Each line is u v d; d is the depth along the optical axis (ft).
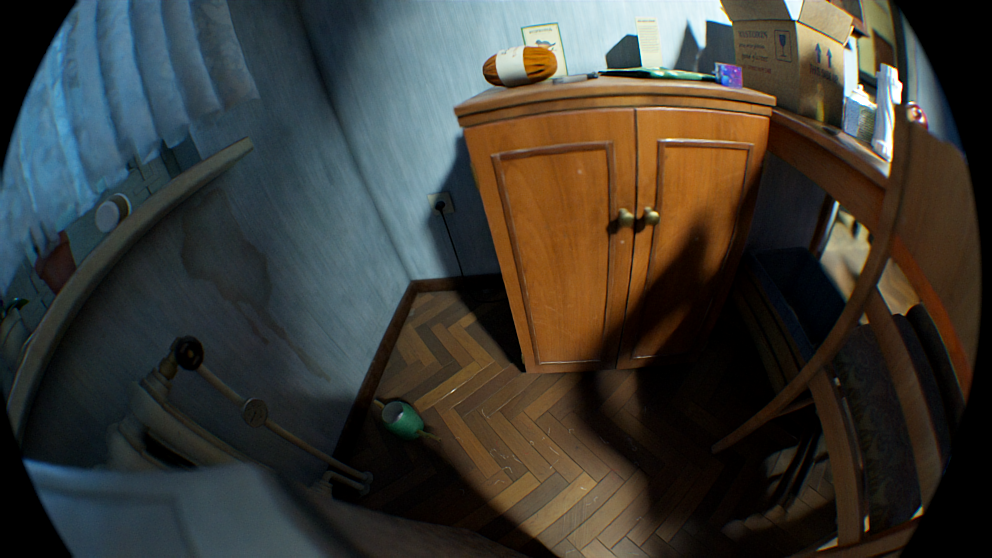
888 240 0.288
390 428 2.434
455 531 1.425
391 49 2.183
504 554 1.288
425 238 3.765
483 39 2.062
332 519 0.547
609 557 1.397
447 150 2.909
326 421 2.397
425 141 2.866
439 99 2.531
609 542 1.497
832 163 0.669
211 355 1.382
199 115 0.753
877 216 0.407
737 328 2.523
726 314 2.708
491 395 2.850
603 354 2.371
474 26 1.978
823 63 0.516
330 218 2.742
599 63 2.037
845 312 0.601
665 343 2.181
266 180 1.921
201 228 1.354
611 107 1.172
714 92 0.906
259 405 1.395
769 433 1.566
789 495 1.031
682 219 1.438
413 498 2.134
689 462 1.761
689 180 1.274
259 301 1.871
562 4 1.707
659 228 1.513
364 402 2.954
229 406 1.440
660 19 1.561
